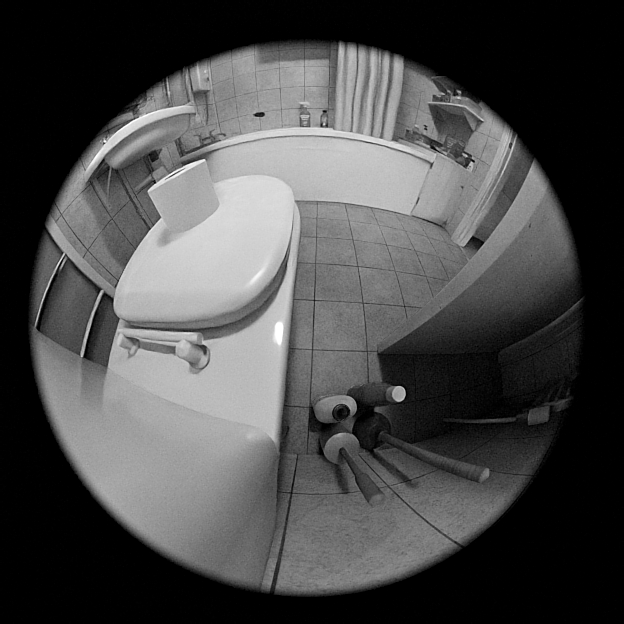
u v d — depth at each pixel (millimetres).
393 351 534
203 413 140
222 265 172
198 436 72
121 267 453
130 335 148
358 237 843
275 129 800
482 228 839
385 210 1010
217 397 156
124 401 66
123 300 158
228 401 154
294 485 236
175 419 87
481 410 426
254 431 123
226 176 793
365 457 383
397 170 696
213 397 155
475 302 210
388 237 858
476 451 183
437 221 990
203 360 164
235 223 208
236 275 167
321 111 654
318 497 192
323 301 667
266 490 72
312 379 542
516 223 64
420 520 70
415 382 524
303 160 733
